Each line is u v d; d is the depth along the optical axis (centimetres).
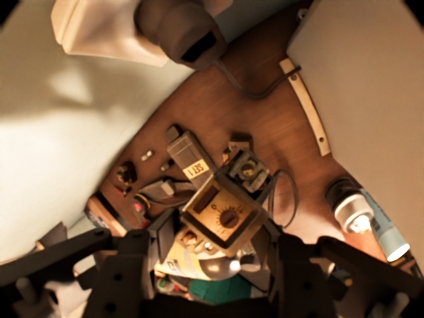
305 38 10.3
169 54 5.2
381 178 8.3
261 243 6.3
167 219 7.1
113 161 45.1
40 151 10.1
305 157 26.2
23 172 8.5
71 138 14.8
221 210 6.8
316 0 5.1
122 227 72.7
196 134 31.8
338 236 31.9
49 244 35.7
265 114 25.3
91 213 76.5
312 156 25.5
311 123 22.4
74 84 8.6
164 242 6.3
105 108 16.4
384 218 13.9
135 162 43.3
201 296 146.6
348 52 6.1
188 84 27.0
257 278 238.4
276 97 23.1
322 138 22.3
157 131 34.8
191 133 31.1
